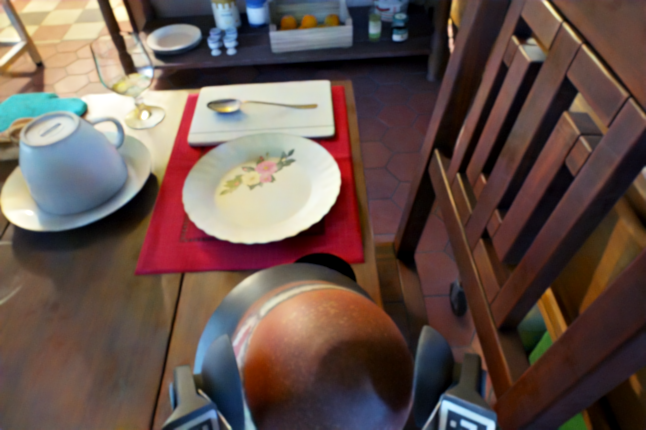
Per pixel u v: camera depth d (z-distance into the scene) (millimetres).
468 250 533
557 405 356
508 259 454
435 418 161
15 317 484
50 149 523
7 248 550
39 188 544
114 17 1862
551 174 375
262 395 192
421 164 705
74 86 2212
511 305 435
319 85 740
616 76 309
